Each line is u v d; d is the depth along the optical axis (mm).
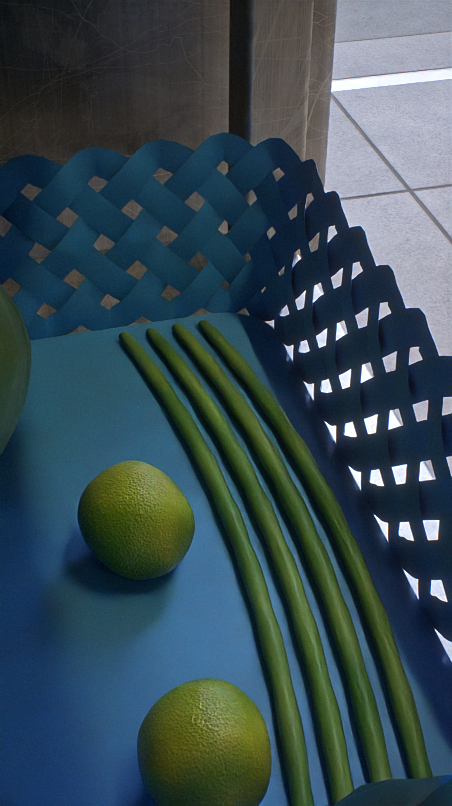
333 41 700
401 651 418
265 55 565
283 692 395
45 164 527
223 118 709
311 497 483
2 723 392
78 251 553
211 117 706
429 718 395
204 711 347
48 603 435
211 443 510
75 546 459
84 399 534
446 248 1114
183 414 514
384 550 459
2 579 444
